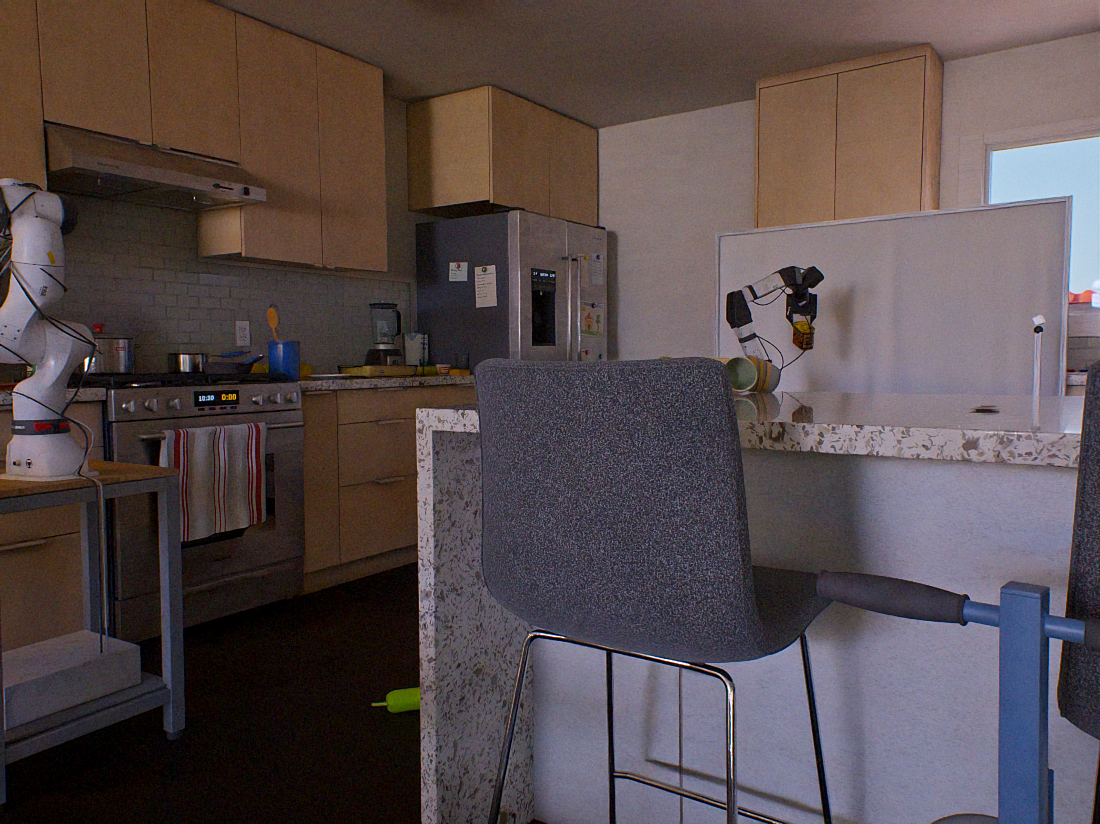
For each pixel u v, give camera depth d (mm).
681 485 1023
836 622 1468
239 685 2641
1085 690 828
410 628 3165
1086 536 815
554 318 4733
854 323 3827
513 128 4636
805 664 1307
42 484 1999
